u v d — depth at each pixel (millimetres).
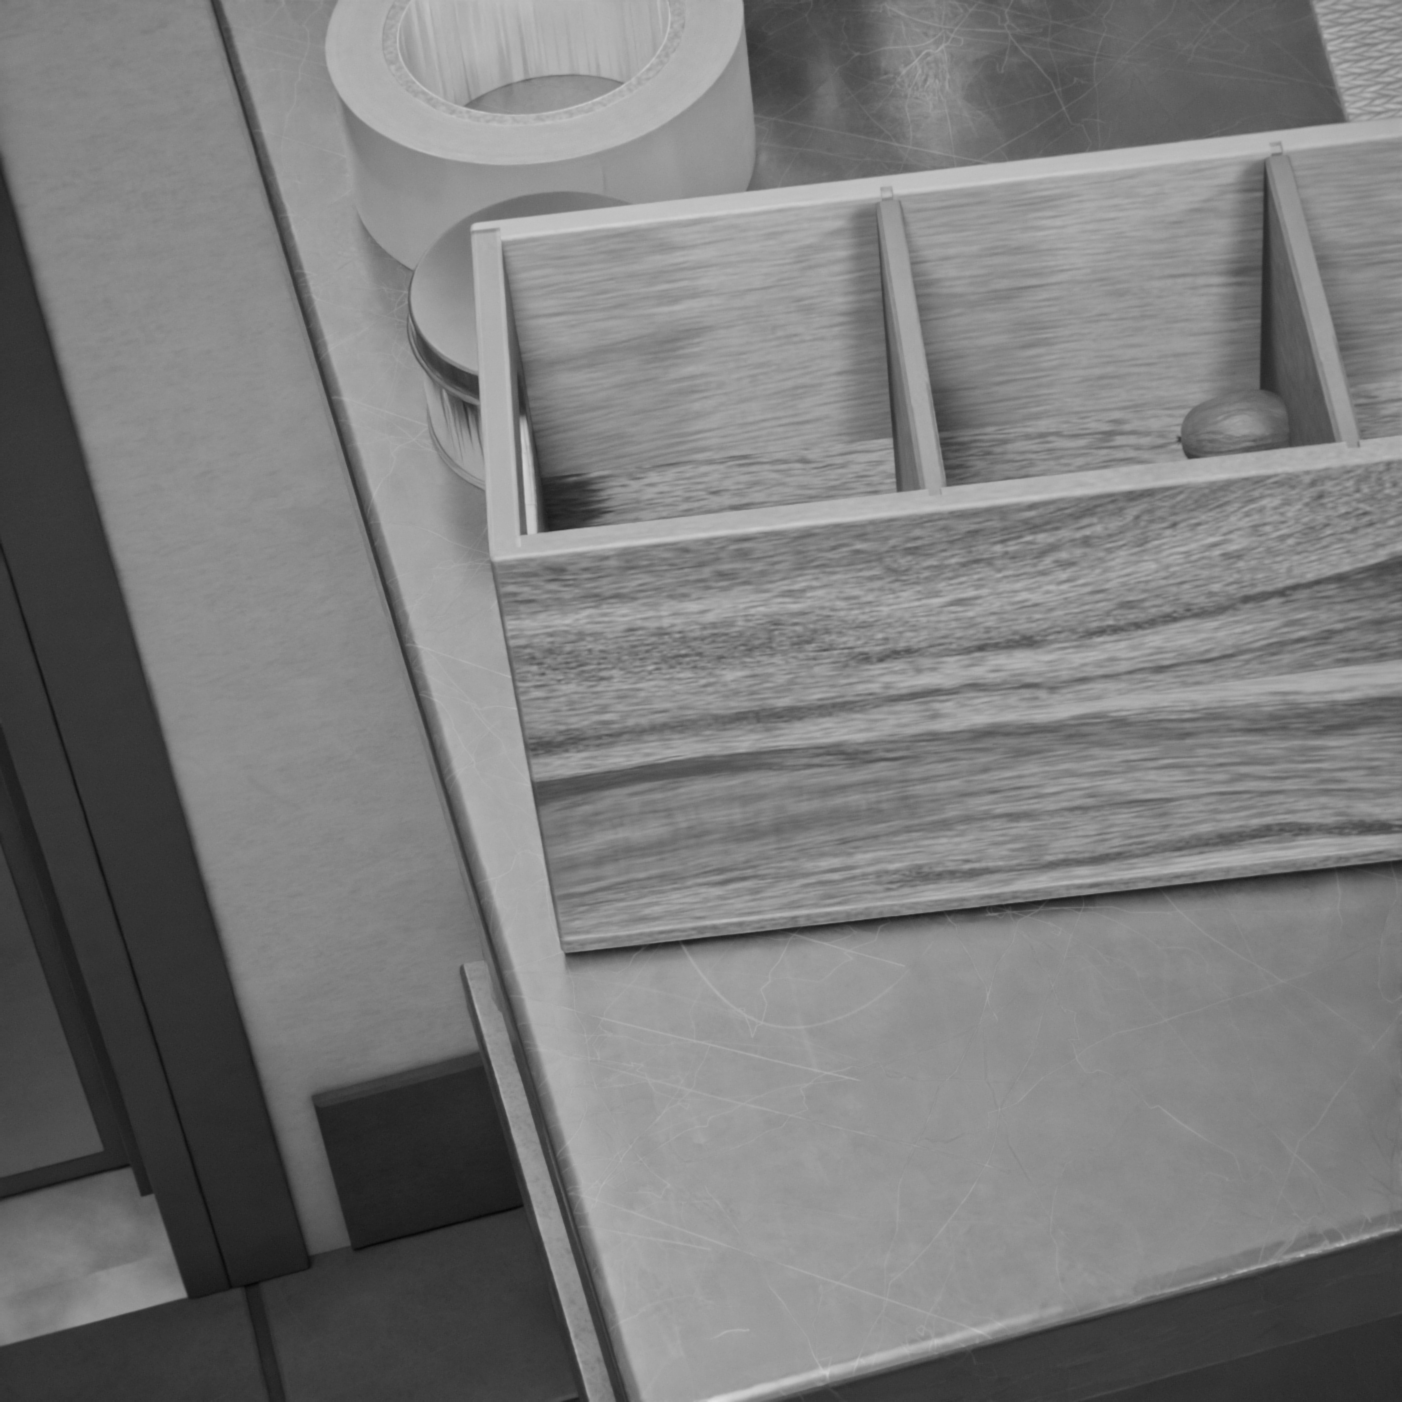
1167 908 995
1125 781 965
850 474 1029
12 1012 1972
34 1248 2061
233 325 1598
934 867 983
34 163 1516
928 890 990
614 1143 963
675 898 985
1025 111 1193
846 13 1229
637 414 1008
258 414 1634
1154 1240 933
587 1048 982
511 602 904
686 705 933
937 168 1180
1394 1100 952
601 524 1036
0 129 1501
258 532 1681
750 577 903
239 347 1606
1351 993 974
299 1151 1986
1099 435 1025
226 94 1516
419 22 1180
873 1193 948
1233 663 936
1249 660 936
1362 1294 946
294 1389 2000
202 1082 1917
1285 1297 939
